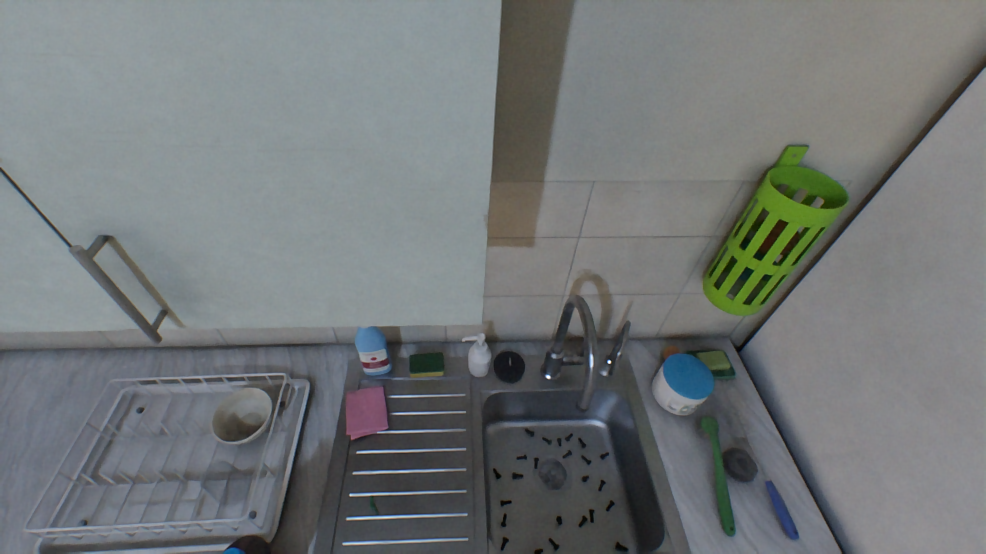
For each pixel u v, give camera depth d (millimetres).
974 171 676
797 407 1034
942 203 721
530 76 680
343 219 446
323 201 428
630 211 889
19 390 1081
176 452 983
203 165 394
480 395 1099
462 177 414
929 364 743
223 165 395
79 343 1151
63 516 887
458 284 527
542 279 1033
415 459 994
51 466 960
